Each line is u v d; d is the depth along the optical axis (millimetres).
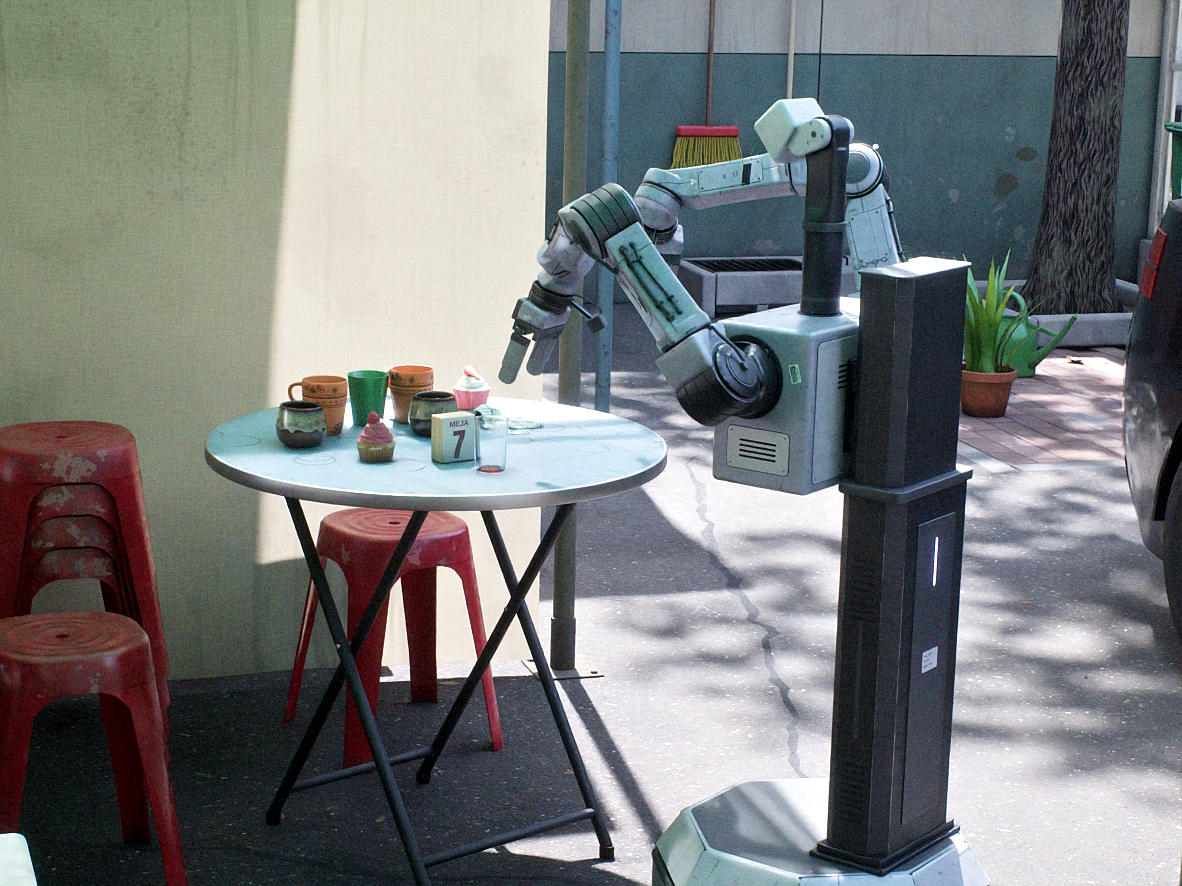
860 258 3931
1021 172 10735
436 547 4742
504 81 5077
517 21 5059
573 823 4494
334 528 4774
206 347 5037
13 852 2381
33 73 4815
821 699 5236
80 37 4826
